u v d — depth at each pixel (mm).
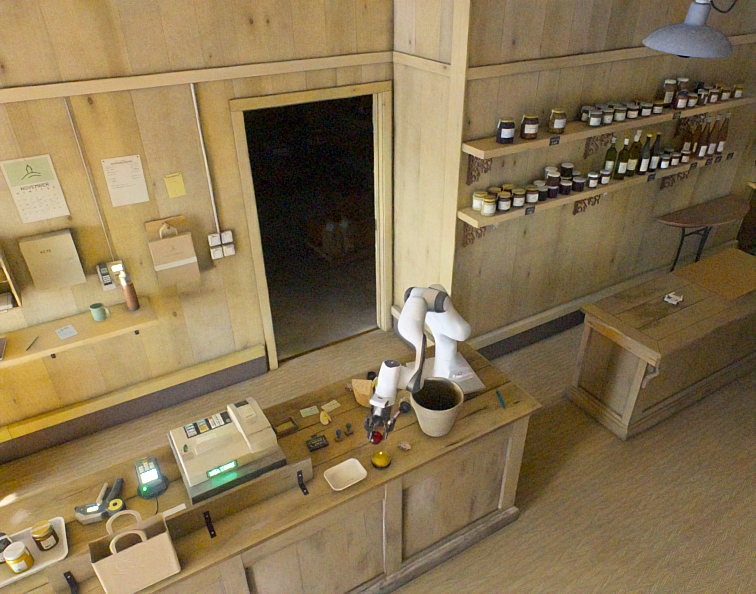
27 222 3172
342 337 4941
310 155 9351
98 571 1900
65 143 3091
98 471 2513
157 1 3004
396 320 4900
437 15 3330
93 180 3249
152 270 3677
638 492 3512
